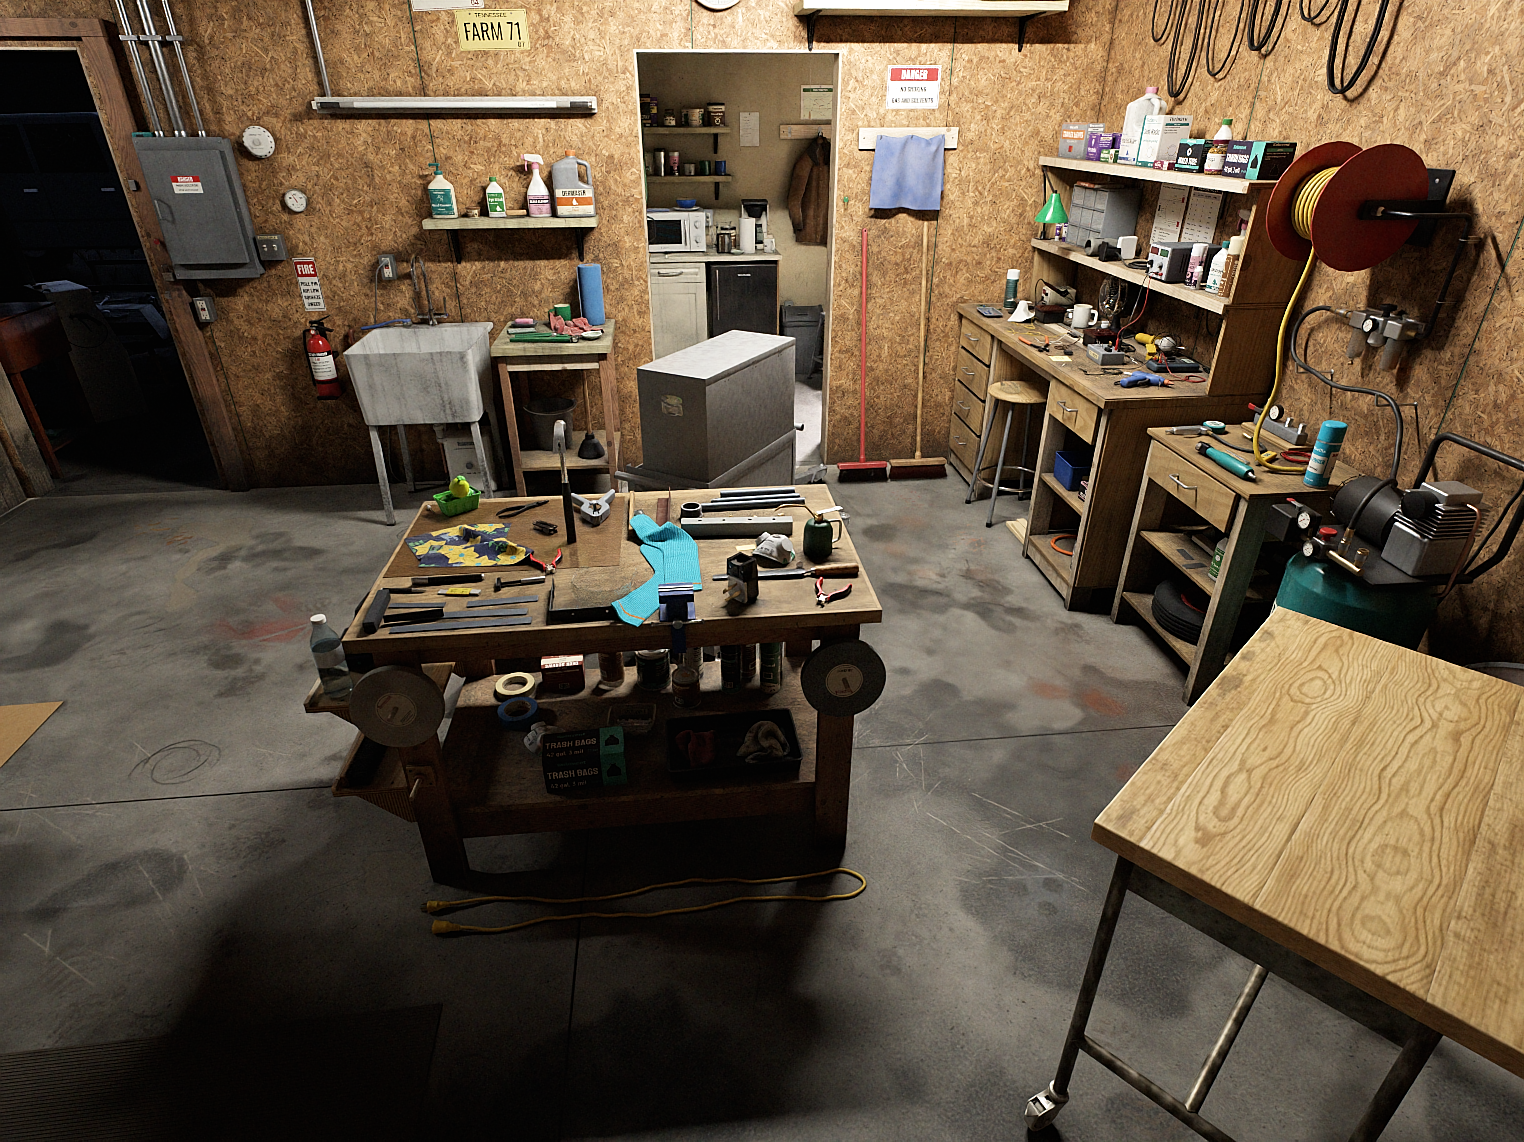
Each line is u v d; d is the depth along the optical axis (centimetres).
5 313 446.2
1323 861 123.7
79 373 541.2
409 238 409.2
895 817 245.7
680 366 268.8
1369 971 108.2
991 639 328.0
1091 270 429.5
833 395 469.4
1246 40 308.4
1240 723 151.4
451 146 392.5
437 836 217.8
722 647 254.2
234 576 373.8
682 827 242.5
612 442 413.0
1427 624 224.5
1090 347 347.9
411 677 188.3
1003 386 404.4
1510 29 213.2
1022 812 247.3
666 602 182.3
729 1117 172.7
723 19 379.9
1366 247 239.5
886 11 368.3
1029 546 381.6
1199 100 336.9
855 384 467.7
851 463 460.1
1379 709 154.8
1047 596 356.7
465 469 446.4
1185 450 283.7
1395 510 222.2
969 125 411.2
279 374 433.1
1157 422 308.3
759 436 295.6
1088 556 333.1
